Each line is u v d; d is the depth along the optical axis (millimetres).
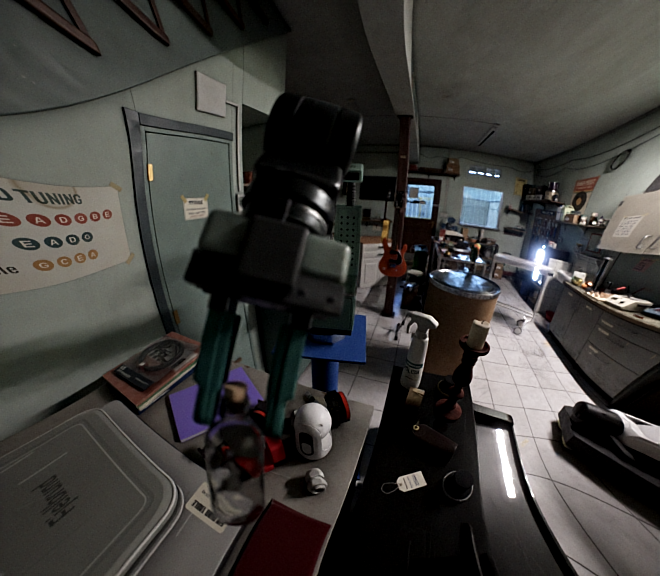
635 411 1270
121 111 565
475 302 1430
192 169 921
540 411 1416
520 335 2508
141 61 570
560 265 2707
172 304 969
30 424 502
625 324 1357
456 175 4474
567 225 2765
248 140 1573
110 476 264
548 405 1454
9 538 222
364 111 2914
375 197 5431
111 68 519
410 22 998
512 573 310
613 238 1710
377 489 374
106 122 539
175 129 761
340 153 158
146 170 709
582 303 1835
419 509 327
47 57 443
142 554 212
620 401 1341
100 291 637
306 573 234
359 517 322
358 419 525
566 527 806
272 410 126
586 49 1243
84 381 596
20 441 372
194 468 339
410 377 611
